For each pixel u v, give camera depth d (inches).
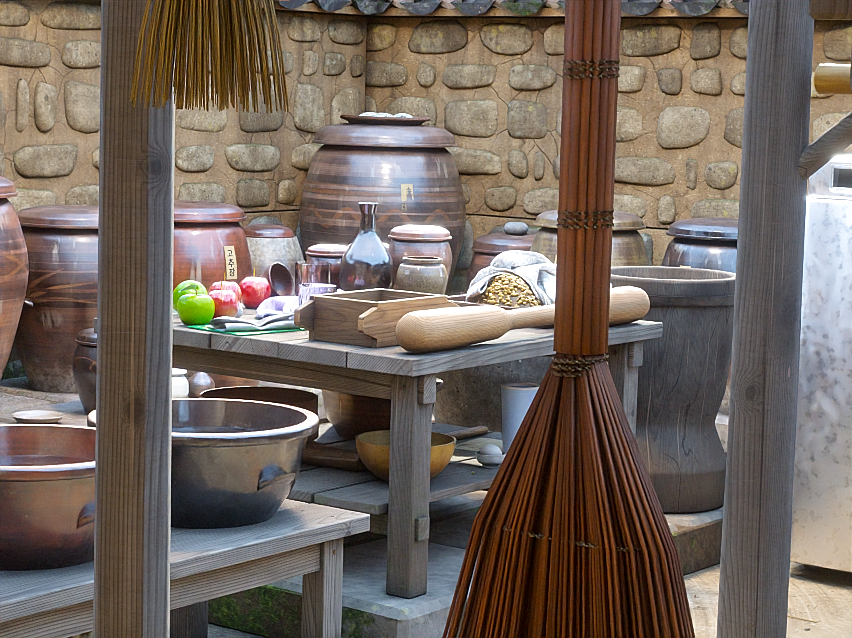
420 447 155.98
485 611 56.02
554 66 301.58
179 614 155.32
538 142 304.28
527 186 306.06
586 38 52.80
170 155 67.98
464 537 178.73
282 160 307.66
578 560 54.01
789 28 100.35
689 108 288.18
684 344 188.99
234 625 164.14
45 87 267.90
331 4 306.12
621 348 179.02
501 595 55.42
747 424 102.94
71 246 248.50
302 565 144.87
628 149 294.94
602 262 53.62
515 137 306.42
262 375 164.56
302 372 161.95
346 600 156.97
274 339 161.74
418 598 157.13
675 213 290.99
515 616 55.18
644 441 191.36
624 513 53.21
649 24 291.17
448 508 191.05
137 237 67.43
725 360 192.41
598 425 53.75
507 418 175.63
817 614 174.37
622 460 53.38
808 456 184.67
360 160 293.09
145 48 66.74
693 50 286.52
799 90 100.88
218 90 60.66
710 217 287.03
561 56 300.71
